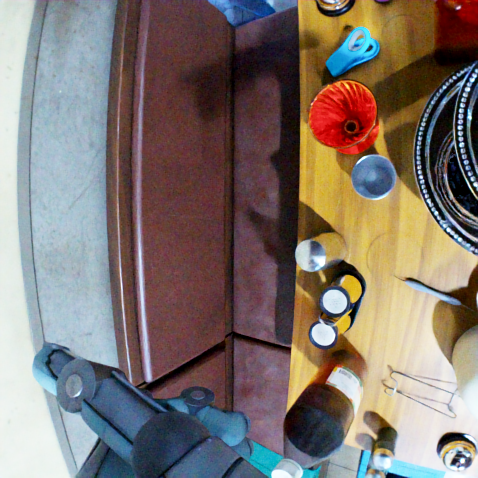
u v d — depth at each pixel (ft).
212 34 2.544
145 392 0.400
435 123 1.140
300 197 1.855
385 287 1.604
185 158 2.426
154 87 2.055
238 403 3.499
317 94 1.429
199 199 2.625
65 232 1.870
